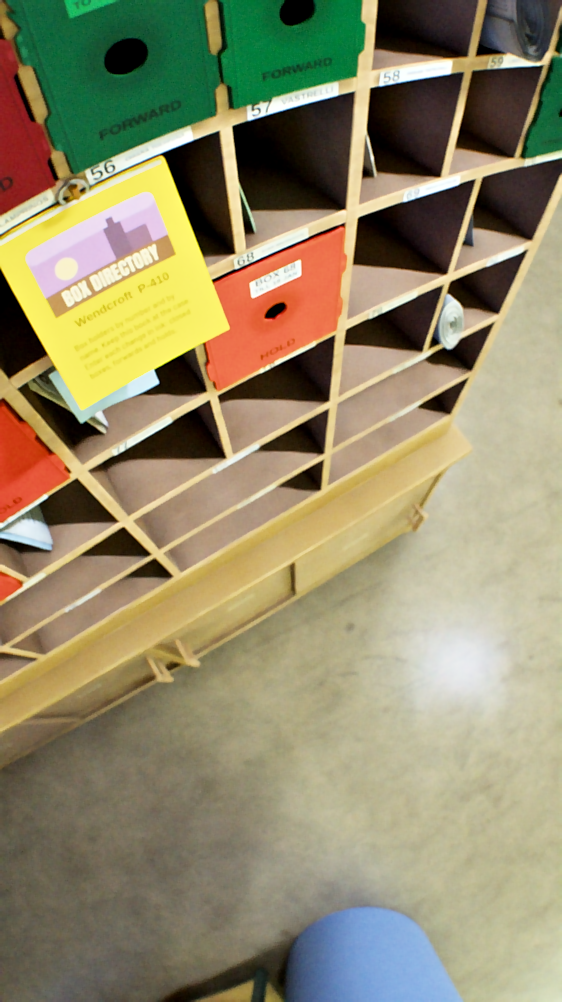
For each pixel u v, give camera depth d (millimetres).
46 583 818
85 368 324
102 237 279
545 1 232
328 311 512
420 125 387
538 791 1515
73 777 1547
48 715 1320
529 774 1534
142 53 288
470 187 450
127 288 306
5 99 179
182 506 850
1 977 1294
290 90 262
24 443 422
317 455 864
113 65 353
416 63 282
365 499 1116
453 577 1725
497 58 295
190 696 1628
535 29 253
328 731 1595
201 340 351
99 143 234
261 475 859
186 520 839
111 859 1468
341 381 721
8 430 396
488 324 788
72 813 1511
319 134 357
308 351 672
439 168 406
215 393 541
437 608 1698
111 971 1336
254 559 1083
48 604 802
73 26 163
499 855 1457
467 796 1522
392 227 610
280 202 413
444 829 1493
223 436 630
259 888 1446
